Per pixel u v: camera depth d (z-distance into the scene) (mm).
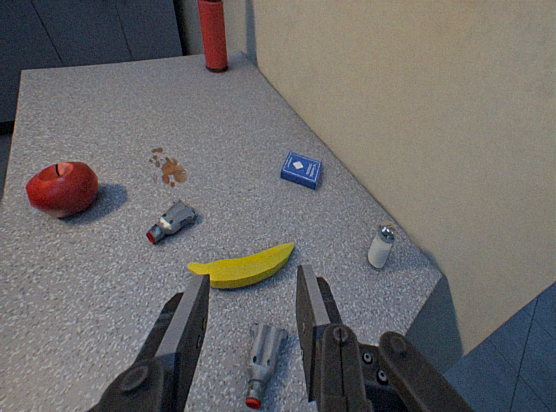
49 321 331
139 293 363
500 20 325
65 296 350
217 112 695
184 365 75
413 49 428
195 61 880
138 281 373
